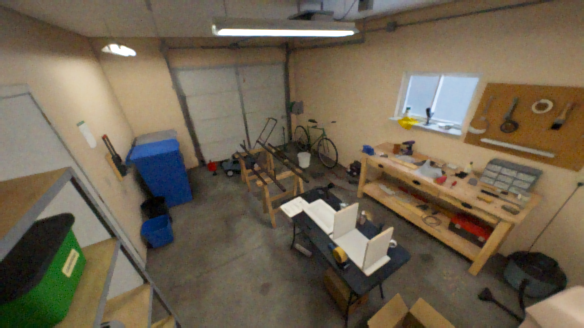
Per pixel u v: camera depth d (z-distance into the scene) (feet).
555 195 6.069
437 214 8.667
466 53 6.898
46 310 2.168
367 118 11.406
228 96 14.534
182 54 12.319
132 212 8.512
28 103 4.656
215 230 9.550
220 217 10.337
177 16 6.872
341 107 12.976
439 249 8.048
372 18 9.264
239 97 14.955
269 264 7.821
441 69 7.659
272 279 7.280
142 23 7.671
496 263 7.409
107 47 6.671
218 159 16.118
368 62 10.309
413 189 10.174
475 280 6.901
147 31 9.457
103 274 2.857
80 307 2.474
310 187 12.342
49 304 2.186
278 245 8.601
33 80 5.087
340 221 5.443
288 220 9.907
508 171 6.428
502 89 6.341
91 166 6.477
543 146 5.944
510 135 6.485
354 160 13.360
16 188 2.351
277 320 6.127
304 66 15.157
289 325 5.997
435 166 8.227
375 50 9.782
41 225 2.649
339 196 11.409
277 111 17.019
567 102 5.354
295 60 15.961
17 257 2.206
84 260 2.989
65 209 4.709
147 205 9.713
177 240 9.117
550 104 5.537
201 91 13.533
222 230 9.528
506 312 6.024
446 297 6.470
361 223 6.085
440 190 7.041
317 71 14.013
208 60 13.130
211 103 14.153
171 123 13.537
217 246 8.710
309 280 7.182
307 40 13.983
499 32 6.099
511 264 6.496
